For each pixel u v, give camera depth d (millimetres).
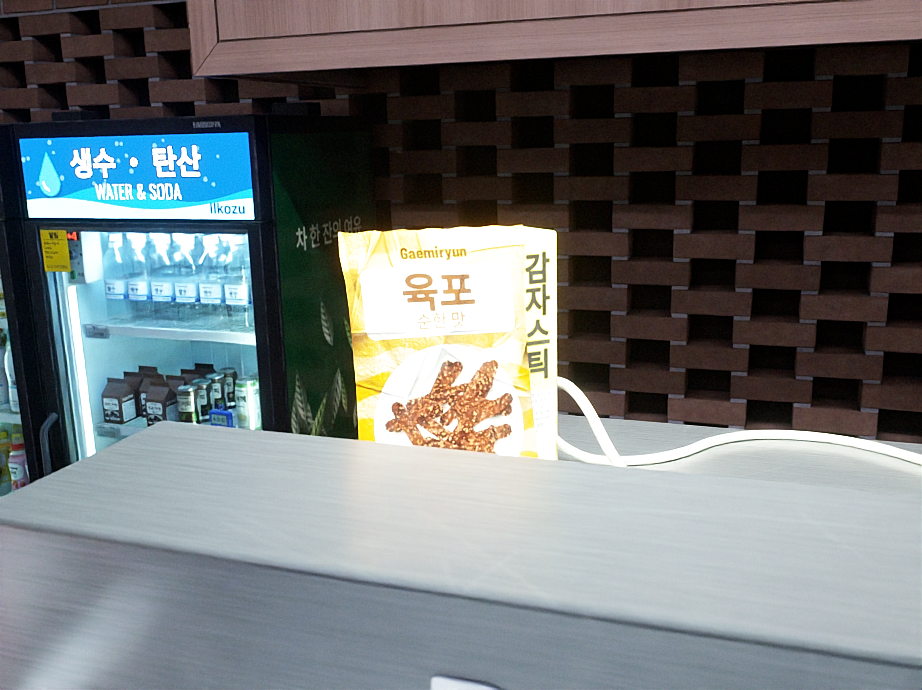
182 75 2608
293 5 1605
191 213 1892
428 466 329
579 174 2263
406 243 497
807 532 268
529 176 2331
